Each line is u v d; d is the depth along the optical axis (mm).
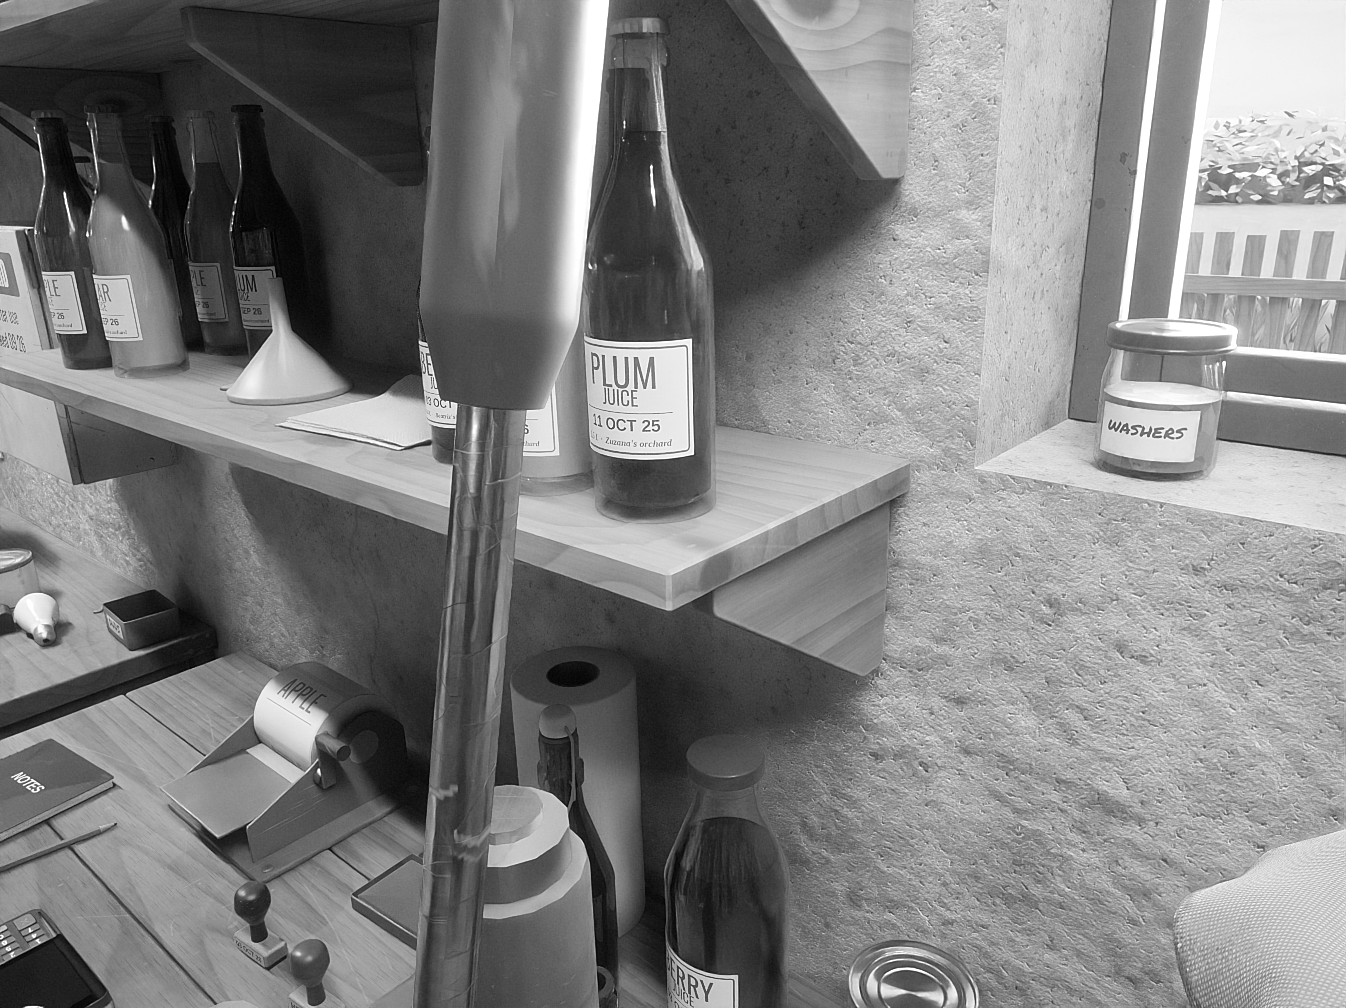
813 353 670
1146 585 564
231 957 855
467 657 214
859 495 594
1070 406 716
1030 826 655
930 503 641
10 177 1558
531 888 276
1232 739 555
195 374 978
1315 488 561
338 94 812
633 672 828
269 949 838
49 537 1884
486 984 278
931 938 735
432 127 195
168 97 1160
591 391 525
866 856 756
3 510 2048
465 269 191
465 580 211
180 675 1345
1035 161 595
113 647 1431
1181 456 567
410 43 856
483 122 187
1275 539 514
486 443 206
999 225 575
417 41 849
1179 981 614
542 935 276
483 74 185
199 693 1296
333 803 1018
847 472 613
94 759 1154
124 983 830
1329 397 614
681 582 478
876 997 665
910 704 693
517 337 195
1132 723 591
